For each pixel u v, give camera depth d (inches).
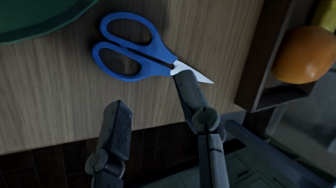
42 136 5.12
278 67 8.08
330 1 8.60
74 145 37.07
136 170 51.34
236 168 63.81
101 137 3.35
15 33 3.24
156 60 6.03
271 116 88.12
